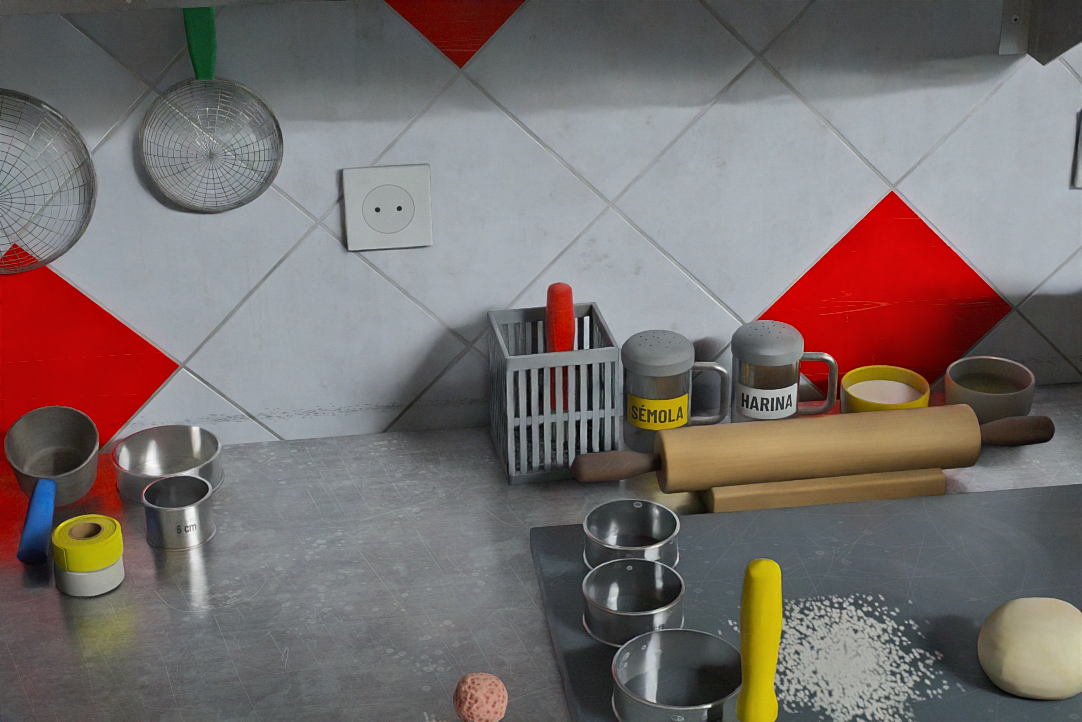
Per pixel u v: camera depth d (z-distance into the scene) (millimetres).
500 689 1390
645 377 1747
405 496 1717
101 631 1522
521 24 1702
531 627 1521
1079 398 1882
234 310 1789
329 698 1436
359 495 1720
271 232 1758
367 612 1543
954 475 1741
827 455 1677
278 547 1638
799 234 1835
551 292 1729
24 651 1498
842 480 1675
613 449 1743
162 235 1744
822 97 1774
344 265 1783
